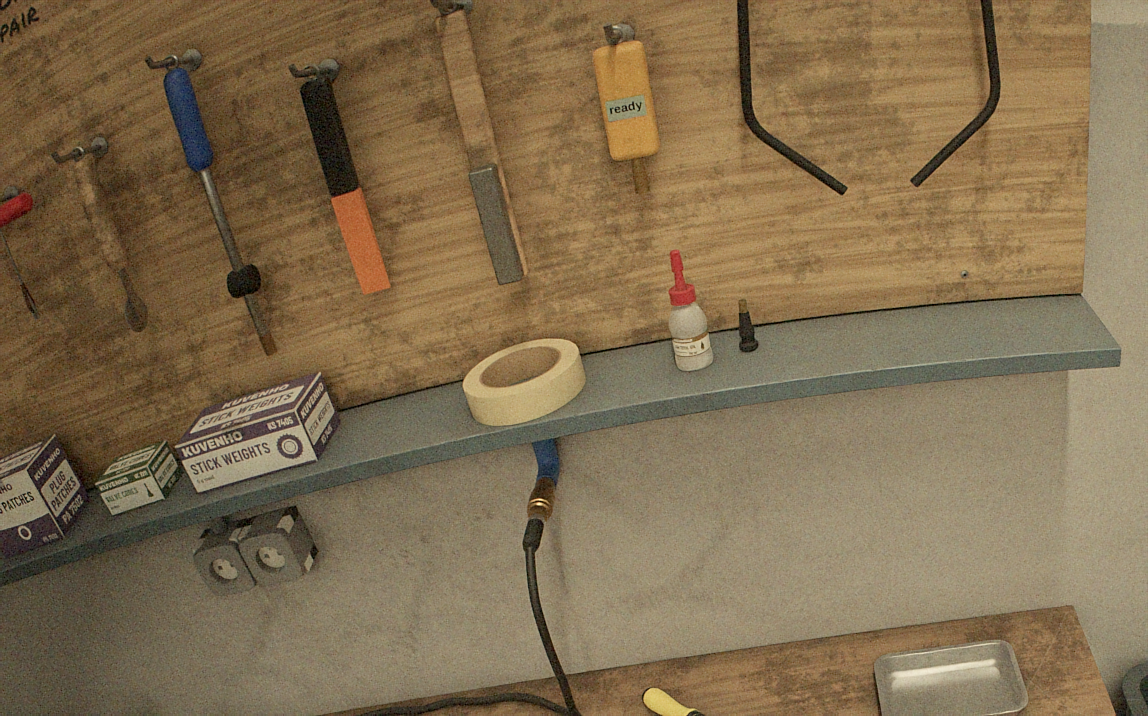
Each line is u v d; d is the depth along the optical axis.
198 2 0.519
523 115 0.682
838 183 0.743
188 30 0.535
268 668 1.141
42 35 0.476
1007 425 1.049
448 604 1.119
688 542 1.110
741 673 1.210
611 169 0.735
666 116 0.708
